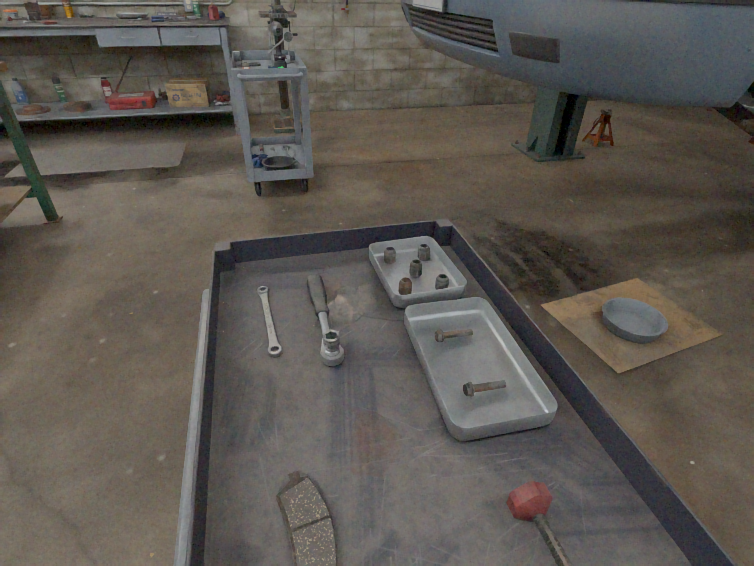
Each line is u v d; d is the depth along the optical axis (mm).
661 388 1643
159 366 1679
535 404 539
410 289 705
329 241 821
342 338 639
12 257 2282
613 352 1790
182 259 2301
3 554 1127
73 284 2099
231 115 4581
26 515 1210
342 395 553
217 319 665
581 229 2674
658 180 3364
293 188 3083
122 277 2156
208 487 449
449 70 4886
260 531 416
